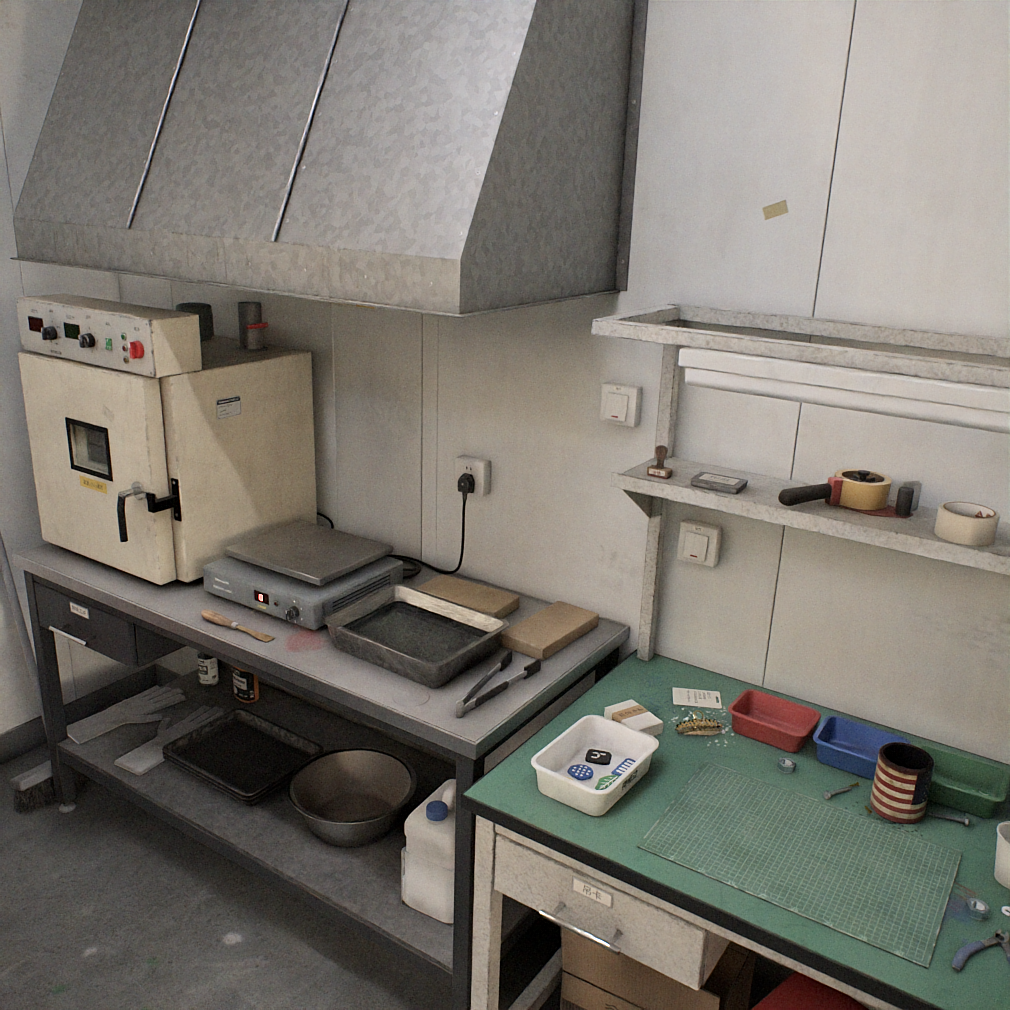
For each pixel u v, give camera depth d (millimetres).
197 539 2328
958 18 1578
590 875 1598
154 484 2226
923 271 1704
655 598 2137
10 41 2563
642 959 1578
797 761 1822
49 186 2194
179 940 2331
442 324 2325
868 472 1761
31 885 2491
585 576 2280
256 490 2456
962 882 1518
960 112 1611
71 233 2134
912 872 1531
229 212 1874
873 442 1828
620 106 1903
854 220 1746
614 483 1884
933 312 1712
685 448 2050
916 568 1844
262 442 2439
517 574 2393
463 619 2139
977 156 1613
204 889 2498
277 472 2505
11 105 2599
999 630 1788
